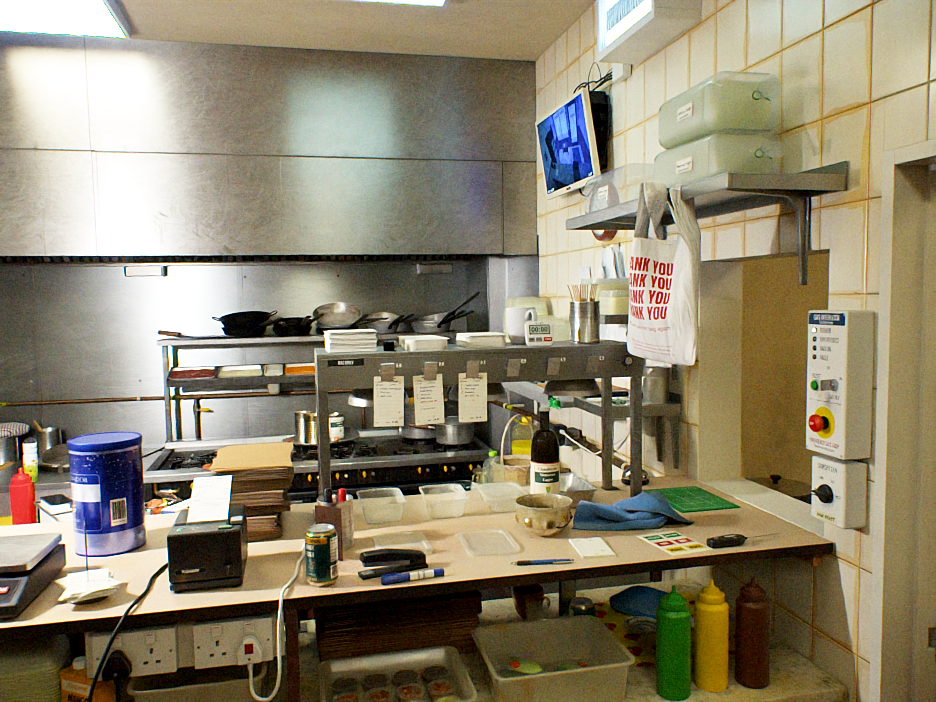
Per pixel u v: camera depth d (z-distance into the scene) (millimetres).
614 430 2979
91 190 3367
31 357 4417
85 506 1733
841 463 1652
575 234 3320
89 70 3323
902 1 1514
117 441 1743
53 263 4320
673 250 1810
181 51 3400
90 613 1427
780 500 2118
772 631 2011
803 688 1725
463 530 1895
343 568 1642
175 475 3747
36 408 4442
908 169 1556
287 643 1548
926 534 1618
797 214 1811
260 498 1818
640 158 2676
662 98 2503
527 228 3826
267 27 3244
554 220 3581
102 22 3027
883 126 1574
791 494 2384
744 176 1618
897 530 1614
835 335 1634
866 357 1616
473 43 3494
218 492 1663
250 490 1821
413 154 3667
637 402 2044
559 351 1976
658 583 2363
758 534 1824
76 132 3333
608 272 2860
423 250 3717
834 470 1667
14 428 4212
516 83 3756
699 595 1728
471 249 3771
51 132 3310
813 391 1710
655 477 2407
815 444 1710
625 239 2821
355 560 1691
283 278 4705
